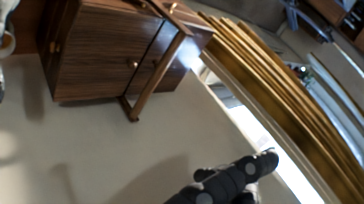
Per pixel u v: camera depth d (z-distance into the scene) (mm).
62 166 355
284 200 586
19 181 286
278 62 883
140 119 545
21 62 456
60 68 333
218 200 159
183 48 492
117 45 374
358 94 2416
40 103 417
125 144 469
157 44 434
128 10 336
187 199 152
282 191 612
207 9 1576
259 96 574
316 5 2288
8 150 308
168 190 438
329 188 493
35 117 388
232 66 617
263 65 708
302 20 2593
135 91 506
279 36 3128
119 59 402
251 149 690
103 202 350
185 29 366
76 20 288
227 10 2111
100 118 482
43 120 395
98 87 422
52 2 365
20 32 406
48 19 378
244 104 659
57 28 342
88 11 289
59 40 334
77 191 338
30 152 334
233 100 1222
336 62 2597
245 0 2143
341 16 2094
